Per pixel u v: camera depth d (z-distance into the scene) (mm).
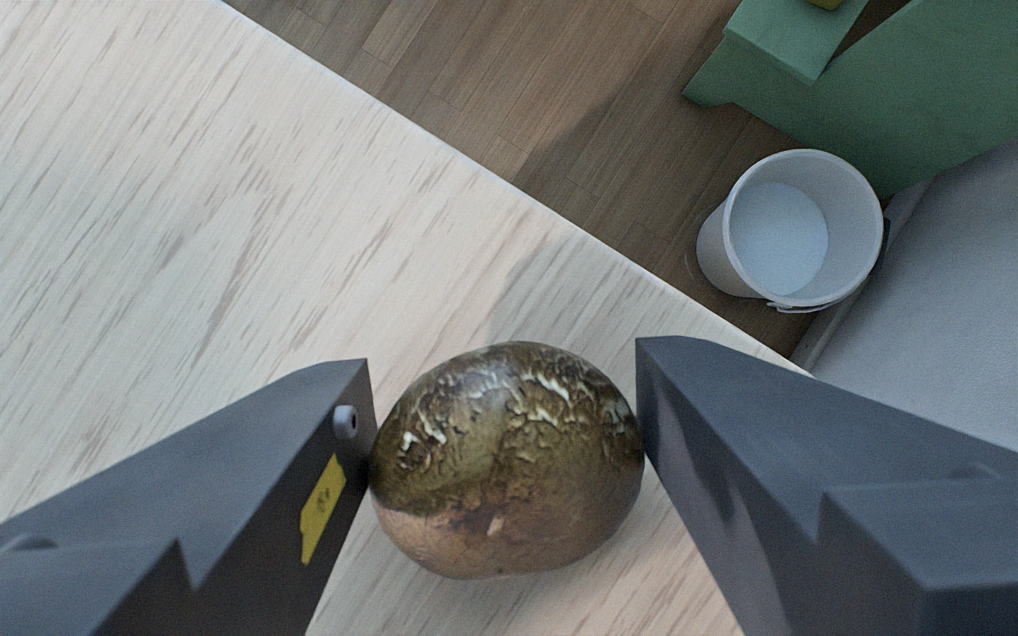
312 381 108
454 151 143
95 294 145
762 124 885
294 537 75
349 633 140
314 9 916
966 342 563
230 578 58
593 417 101
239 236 144
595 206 891
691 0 894
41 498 144
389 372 141
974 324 567
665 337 119
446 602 139
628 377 139
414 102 906
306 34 915
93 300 145
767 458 68
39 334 145
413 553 105
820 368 791
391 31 910
